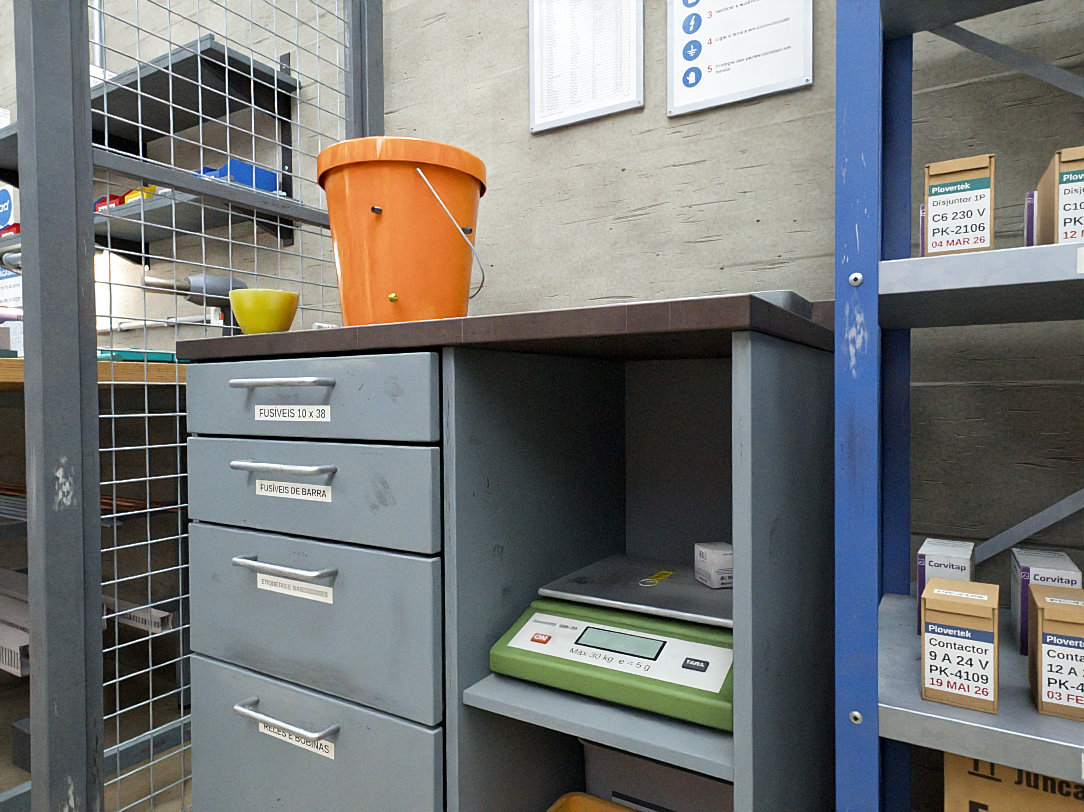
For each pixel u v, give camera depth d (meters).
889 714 0.625
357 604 0.860
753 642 0.628
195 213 1.723
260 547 0.958
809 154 1.080
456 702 0.806
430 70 1.477
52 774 0.960
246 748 0.983
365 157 0.971
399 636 0.824
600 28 1.251
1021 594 0.742
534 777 0.950
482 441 0.845
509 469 0.895
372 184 0.984
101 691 1.024
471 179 1.053
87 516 1.006
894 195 0.964
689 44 1.165
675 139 1.194
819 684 0.907
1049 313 0.785
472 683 0.830
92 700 1.014
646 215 1.225
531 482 0.941
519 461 0.915
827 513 0.956
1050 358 0.927
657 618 0.839
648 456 1.176
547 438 0.976
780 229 1.105
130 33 2.078
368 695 0.853
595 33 1.257
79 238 0.996
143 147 2.045
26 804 1.199
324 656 0.894
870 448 0.625
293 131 1.709
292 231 1.714
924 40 0.997
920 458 1.009
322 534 0.891
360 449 0.852
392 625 0.830
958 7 0.884
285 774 0.939
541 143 1.336
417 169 0.974
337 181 1.011
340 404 0.869
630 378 1.191
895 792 0.979
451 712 0.810
